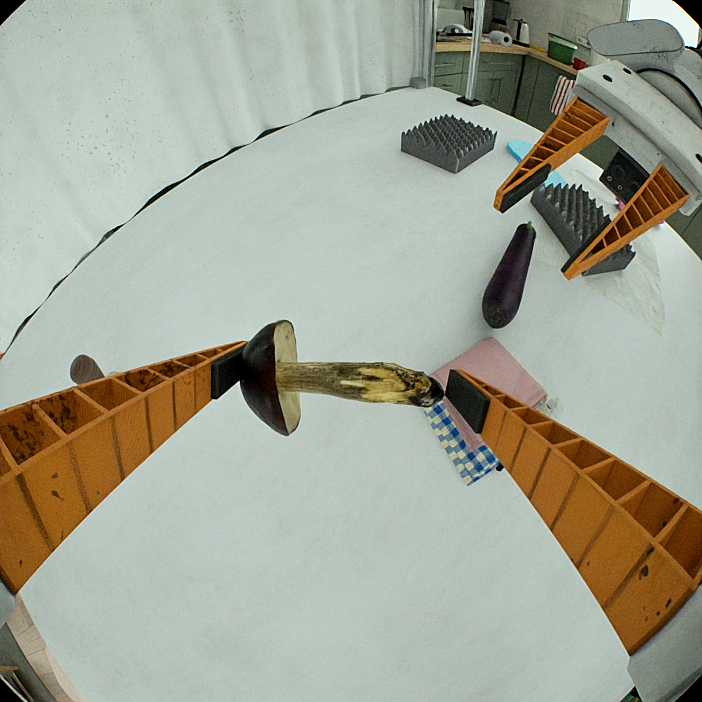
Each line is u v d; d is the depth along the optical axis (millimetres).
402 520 284
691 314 355
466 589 244
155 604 239
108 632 205
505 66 1163
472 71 599
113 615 221
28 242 371
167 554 271
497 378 322
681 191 72
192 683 186
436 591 246
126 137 422
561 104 1226
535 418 68
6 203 273
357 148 570
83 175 394
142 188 537
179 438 333
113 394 51
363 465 311
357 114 660
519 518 271
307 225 467
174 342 391
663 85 61
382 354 364
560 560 240
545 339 358
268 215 486
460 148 499
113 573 252
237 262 444
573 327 362
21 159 251
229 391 356
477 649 206
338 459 316
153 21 244
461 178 508
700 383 296
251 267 437
